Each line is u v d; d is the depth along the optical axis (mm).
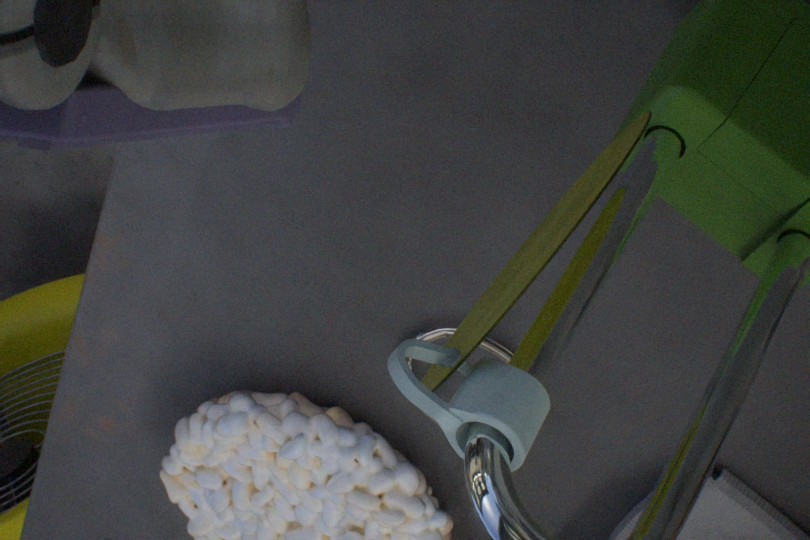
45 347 1814
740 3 332
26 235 1883
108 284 472
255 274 448
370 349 447
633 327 408
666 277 396
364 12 386
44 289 1808
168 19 142
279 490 470
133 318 476
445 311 429
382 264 428
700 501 428
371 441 454
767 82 325
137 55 138
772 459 415
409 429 458
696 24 332
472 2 374
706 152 324
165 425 498
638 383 418
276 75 157
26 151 1807
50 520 548
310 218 429
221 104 152
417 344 280
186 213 445
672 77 319
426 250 420
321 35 395
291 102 164
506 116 388
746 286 389
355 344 448
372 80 397
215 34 149
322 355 455
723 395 298
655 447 428
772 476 418
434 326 433
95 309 480
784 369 398
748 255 332
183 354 477
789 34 334
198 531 490
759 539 428
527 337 290
